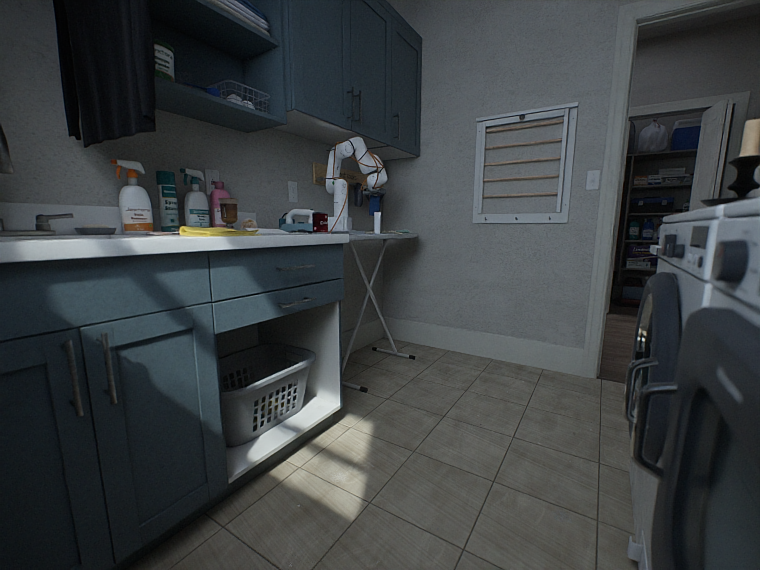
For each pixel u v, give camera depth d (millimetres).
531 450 1495
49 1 1100
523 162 2266
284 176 1971
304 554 1015
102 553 842
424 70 2527
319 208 2235
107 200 1282
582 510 1176
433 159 2586
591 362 2208
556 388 2076
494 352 2532
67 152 1174
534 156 2227
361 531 1093
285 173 1975
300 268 1256
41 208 1120
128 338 848
